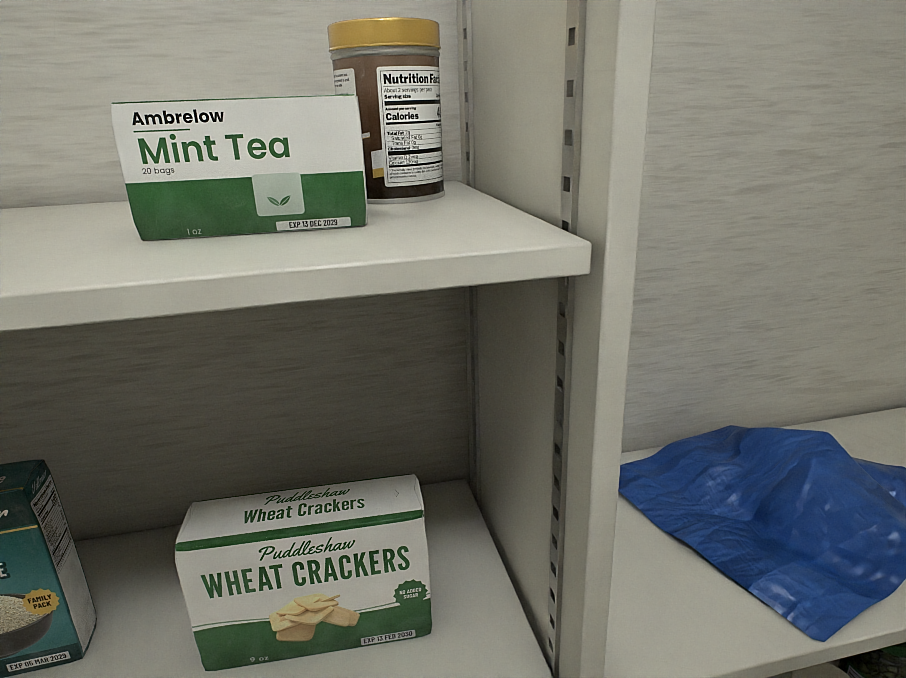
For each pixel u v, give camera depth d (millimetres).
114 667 492
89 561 611
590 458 366
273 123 347
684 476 694
